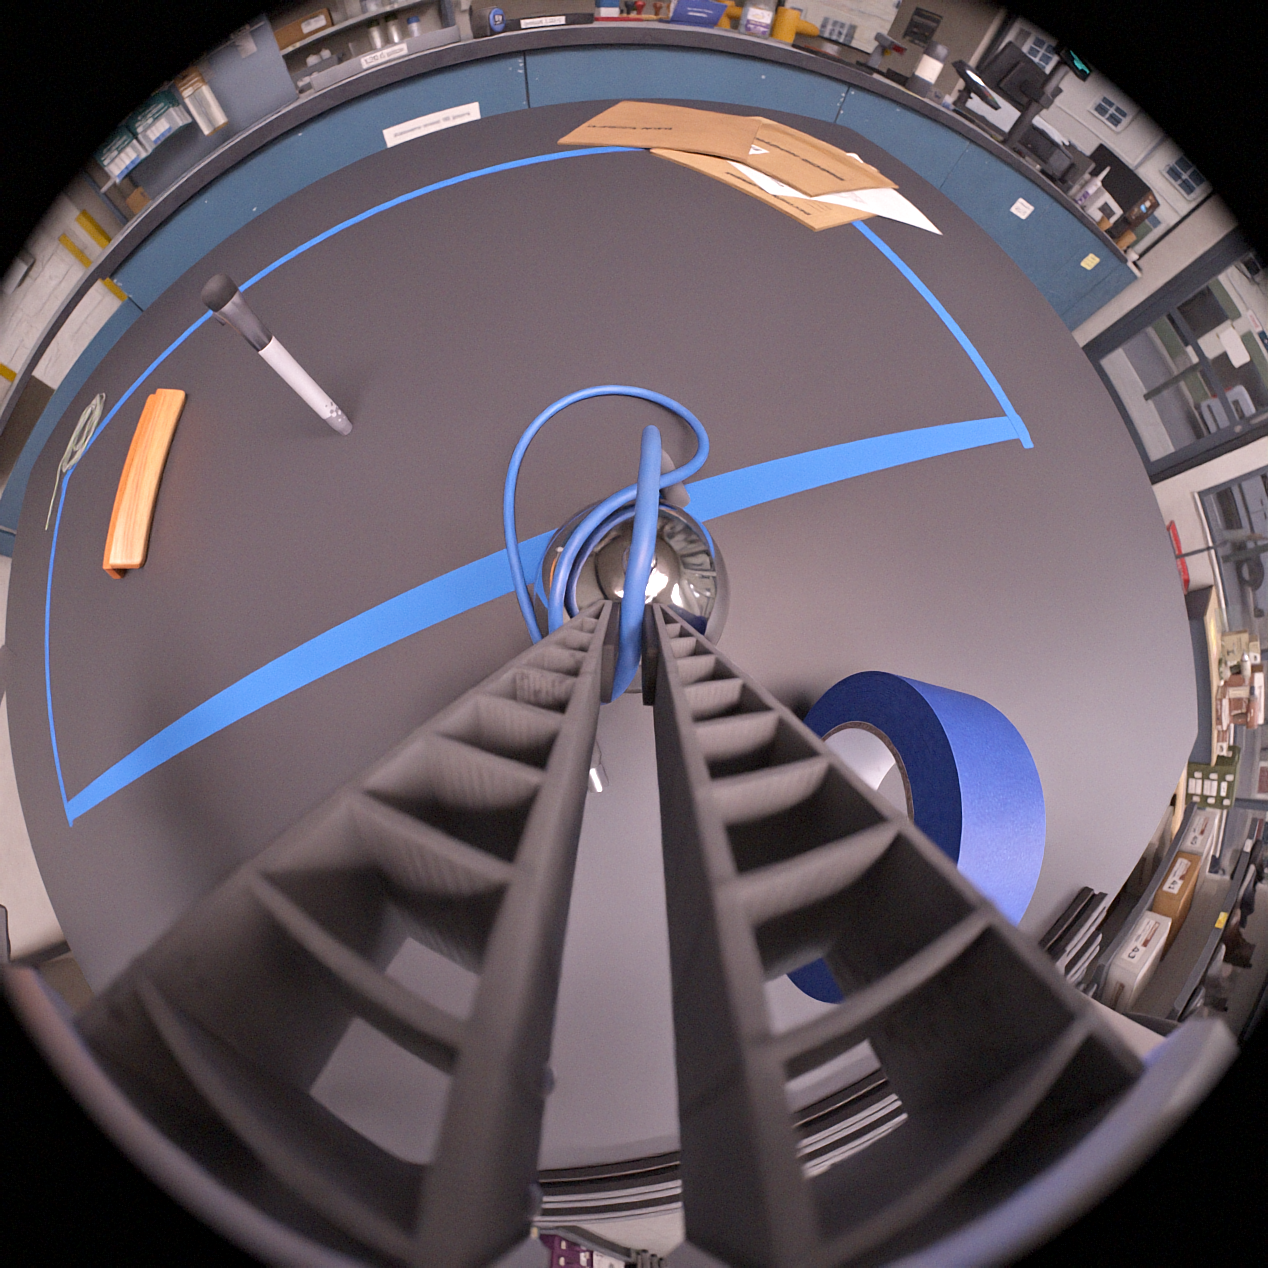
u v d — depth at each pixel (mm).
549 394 195
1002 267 274
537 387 196
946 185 488
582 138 236
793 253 225
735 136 238
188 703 162
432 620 180
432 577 182
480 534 185
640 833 176
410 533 183
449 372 194
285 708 169
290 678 171
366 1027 148
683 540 144
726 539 193
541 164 229
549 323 201
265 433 183
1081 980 482
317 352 191
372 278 201
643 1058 160
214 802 157
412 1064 147
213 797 157
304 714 170
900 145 390
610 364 200
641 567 86
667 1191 114
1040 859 68
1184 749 219
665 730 50
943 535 203
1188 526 941
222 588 172
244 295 196
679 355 203
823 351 212
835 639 191
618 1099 154
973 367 227
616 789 178
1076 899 184
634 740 180
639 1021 164
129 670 157
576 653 58
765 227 228
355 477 184
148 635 162
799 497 198
